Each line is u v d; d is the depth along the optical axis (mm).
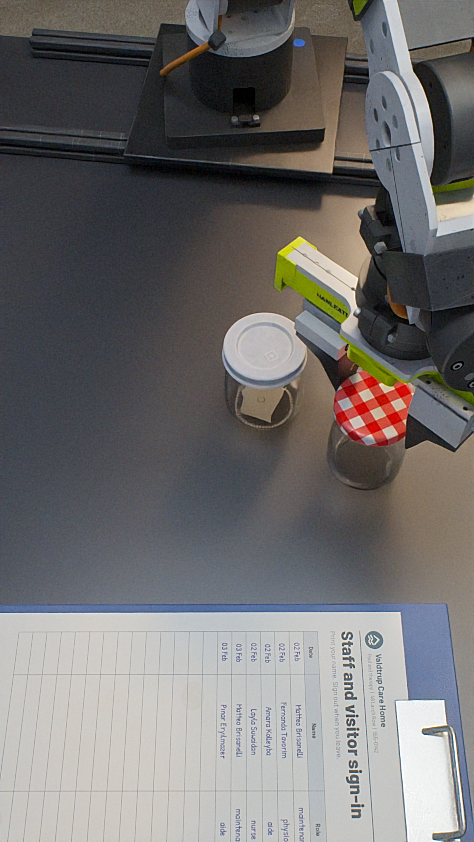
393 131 404
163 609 610
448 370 430
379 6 397
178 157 799
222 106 801
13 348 727
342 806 544
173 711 574
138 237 786
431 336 433
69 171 828
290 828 538
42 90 886
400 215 421
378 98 412
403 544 637
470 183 461
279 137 799
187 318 741
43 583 625
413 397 545
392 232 454
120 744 564
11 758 560
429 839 533
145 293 755
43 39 894
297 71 834
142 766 557
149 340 730
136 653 593
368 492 658
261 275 763
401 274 434
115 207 805
